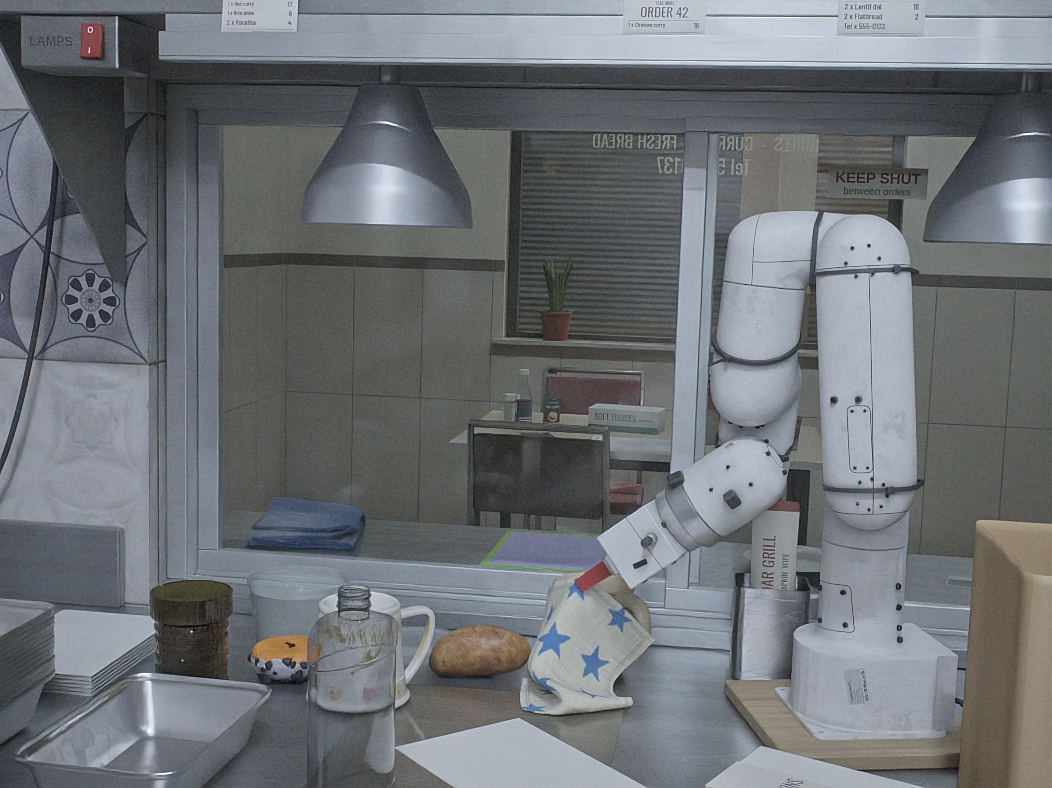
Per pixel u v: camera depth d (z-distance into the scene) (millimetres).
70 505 1632
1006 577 973
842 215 1228
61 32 1250
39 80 1364
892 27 1124
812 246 1202
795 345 1251
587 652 1364
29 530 1621
